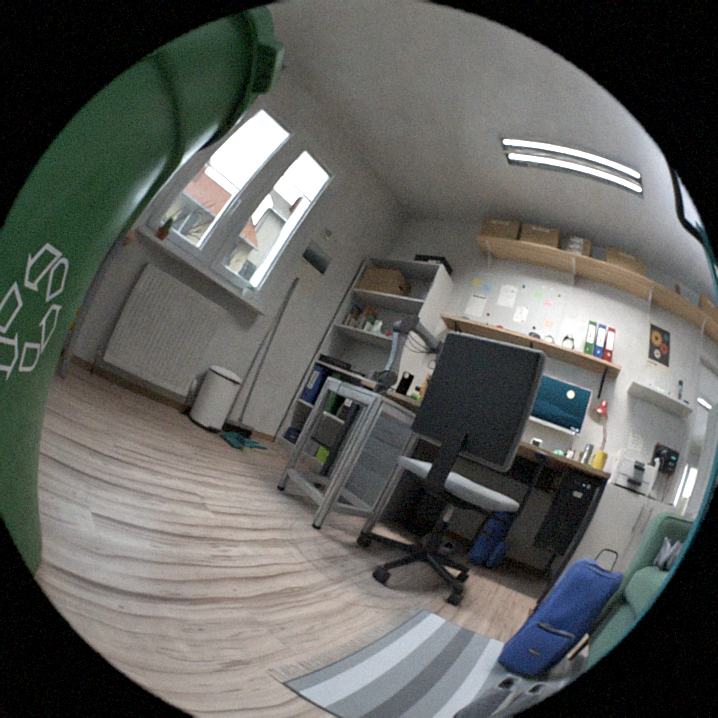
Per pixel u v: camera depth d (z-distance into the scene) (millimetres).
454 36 811
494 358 1106
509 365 1059
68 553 312
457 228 3019
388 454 1879
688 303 1212
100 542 448
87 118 81
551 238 2142
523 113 1325
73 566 291
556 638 410
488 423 1051
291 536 1134
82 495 548
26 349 183
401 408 1466
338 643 557
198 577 589
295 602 689
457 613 894
